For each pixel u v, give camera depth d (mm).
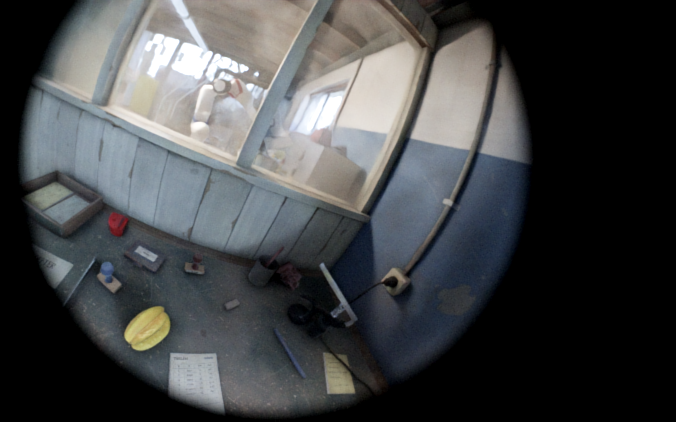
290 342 326
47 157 354
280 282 561
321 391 197
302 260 685
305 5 942
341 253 723
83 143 391
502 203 223
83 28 341
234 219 569
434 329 236
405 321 319
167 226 531
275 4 1116
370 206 693
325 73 1878
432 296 296
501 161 248
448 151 427
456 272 271
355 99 1133
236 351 259
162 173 483
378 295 456
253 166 619
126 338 154
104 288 230
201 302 354
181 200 517
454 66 436
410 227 479
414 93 590
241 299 424
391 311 379
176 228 540
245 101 1069
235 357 243
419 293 336
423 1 494
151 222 516
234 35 2010
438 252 348
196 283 406
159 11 1666
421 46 567
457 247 300
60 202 306
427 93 563
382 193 667
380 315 402
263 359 258
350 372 248
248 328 334
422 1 498
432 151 492
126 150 438
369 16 828
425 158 515
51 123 332
